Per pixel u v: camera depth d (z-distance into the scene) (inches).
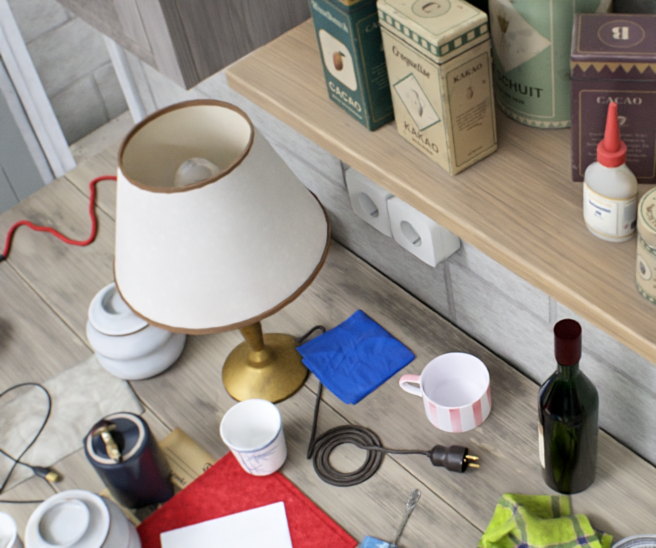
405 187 34.53
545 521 49.89
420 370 58.85
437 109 32.88
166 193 44.61
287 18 50.14
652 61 30.37
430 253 53.71
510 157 35.23
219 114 49.78
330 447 55.32
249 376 57.77
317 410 57.03
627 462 54.20
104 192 70.22
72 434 56.52
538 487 53.42
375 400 57.56
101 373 59.40
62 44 118.93
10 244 67.19
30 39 115.30
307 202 50.65
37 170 117.86
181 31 45.72
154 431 56.63
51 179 122.07
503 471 54.16
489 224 33.12
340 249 65.52
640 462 54.16
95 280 64.61
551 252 32.19
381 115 36.23
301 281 49.44
